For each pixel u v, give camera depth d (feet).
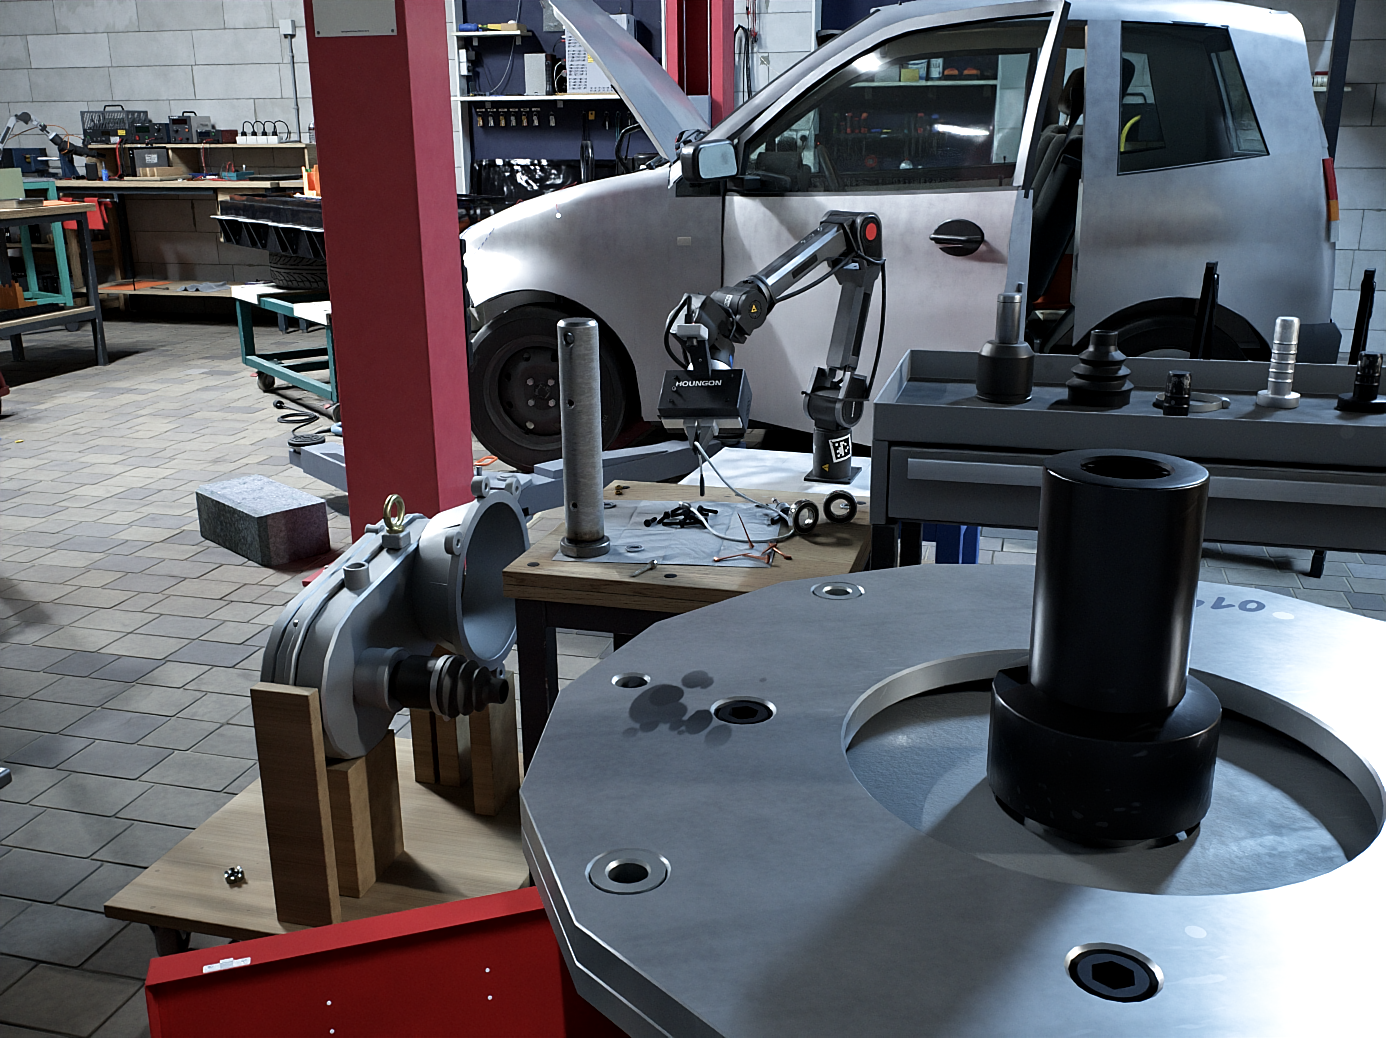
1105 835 1.158
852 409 6.907
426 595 6.006
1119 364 5.356
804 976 0.916
